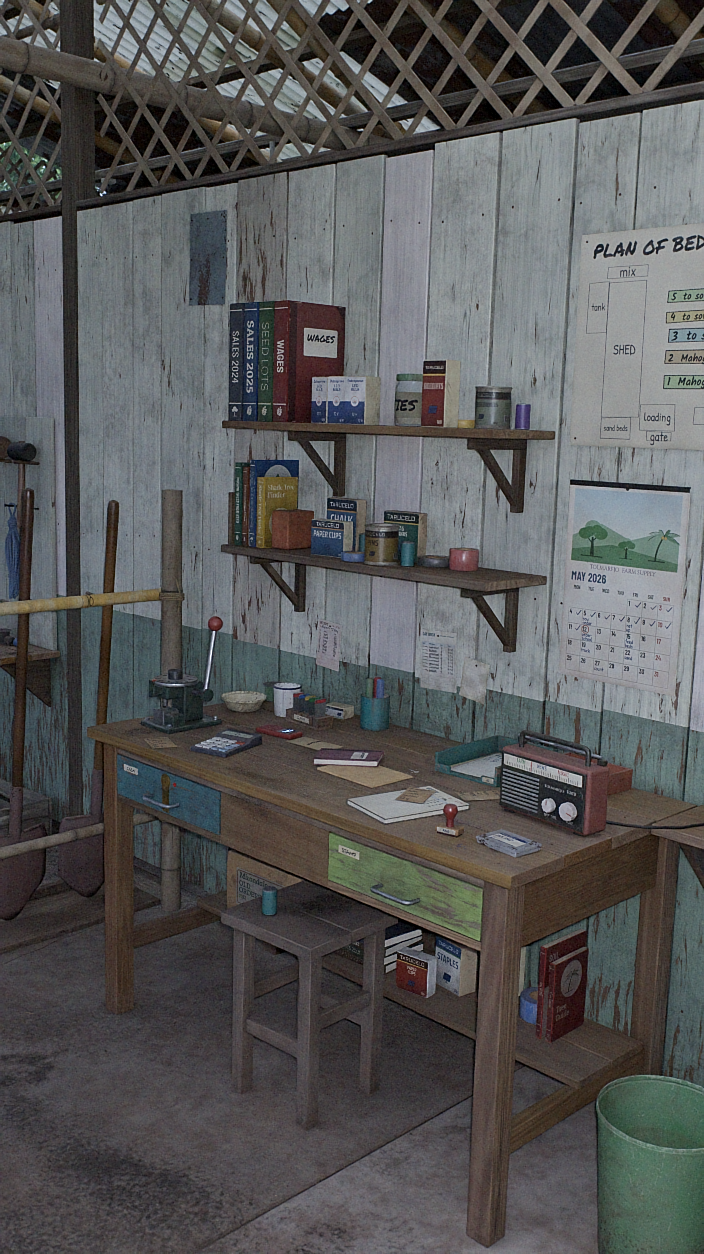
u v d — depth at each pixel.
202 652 3.772
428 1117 2.751
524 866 2.191
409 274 3.017
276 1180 2.503
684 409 2.521
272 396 3.119
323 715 3.137
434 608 3.073
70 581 4.268
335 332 3.166
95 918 3.730
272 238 3.355
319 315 3.118
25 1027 3.094
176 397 3.733
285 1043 2.706
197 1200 2.429
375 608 3.221
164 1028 3.110
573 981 2.668
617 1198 2.218
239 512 3.279
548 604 2.826
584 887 2.404
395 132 3.029
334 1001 2.890
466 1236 2.348
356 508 3.111
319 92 5.780
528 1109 2.411
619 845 2.385
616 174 2.580
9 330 4.384
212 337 3.581
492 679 2.963
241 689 3.655
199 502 3.706
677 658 2.593
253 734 2.954
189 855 3.932
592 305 2.651
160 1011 3.198
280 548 3.224
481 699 2.989
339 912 2.770
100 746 3.745
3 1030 3.076
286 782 2.656
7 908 3.674
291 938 2.623
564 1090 2.484
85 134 3.998
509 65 5.385
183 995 3.291
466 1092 2.854
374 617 3.227
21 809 3.597
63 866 3.793
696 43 3.653
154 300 3.761
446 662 3.059
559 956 2.656
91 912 3.774
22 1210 2.385
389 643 3.198
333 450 3.271
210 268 3.551
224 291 3.518
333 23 5.406
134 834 4.160
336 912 2.769
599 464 2.684
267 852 2.668
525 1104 2.811
